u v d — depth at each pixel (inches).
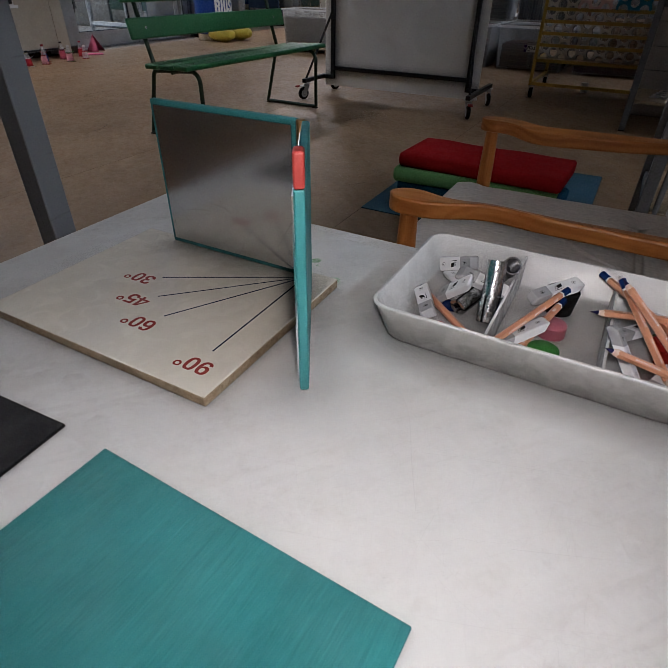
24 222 84.91
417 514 14.04
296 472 15.18
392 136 133.19
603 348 18.50
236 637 11.27
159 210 31.81
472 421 17.00
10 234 80.98
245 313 21.39
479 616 11.81
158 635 11.29
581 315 22.14
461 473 15.21
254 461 15.50
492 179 81.37
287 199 22.19
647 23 163.05
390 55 163.58
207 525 13.55
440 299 22.59
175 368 18.36
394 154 119.75
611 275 22.30
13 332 20.89
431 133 136.20
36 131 33.94
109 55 256.93
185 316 21.15
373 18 160.49
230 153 22.43
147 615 11.63
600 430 16.73
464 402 17.76
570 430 16.71
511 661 11.04
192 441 16.13
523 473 15.24
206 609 11.76
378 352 20.06
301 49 144.49
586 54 167.41
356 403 17.65
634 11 153.18
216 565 12.64
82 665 10.78
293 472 15.17
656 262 39.33
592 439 16.40
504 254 24.12
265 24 150.47
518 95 181.67
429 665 10.96
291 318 21.12
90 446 15.92
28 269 25.32
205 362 18.66
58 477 14.93
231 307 21.76
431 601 12.09
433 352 20.10
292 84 194.78
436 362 19.58
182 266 24.76
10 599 11.90
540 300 21.12
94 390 18.05
